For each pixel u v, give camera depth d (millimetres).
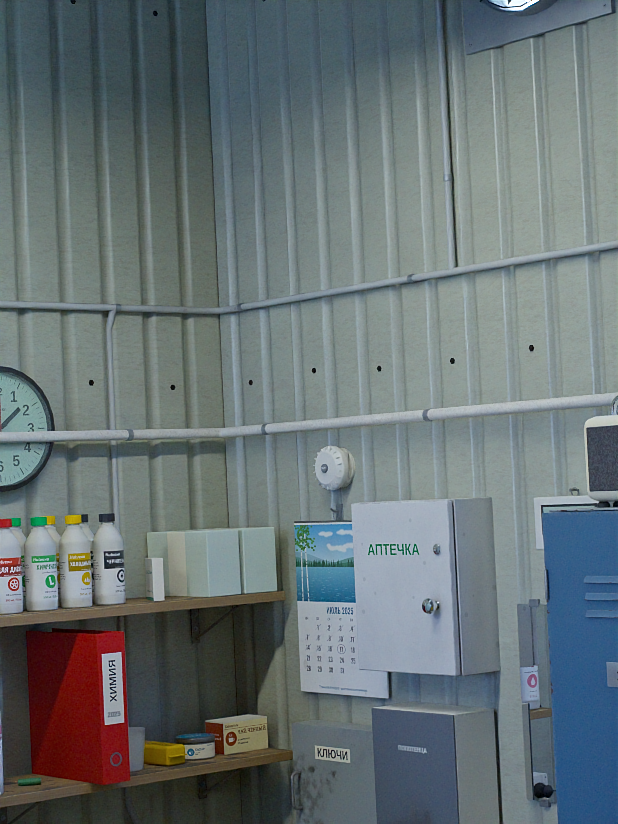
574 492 3761
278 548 4495
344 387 4289
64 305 4327
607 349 3691
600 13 3681
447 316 4032
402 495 4151
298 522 4398
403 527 3953
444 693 4050
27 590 4054
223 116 4628
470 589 3879
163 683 4480
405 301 4131
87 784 4028
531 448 3849
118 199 4468
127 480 4436
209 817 4542
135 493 4448
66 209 4377
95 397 4392
